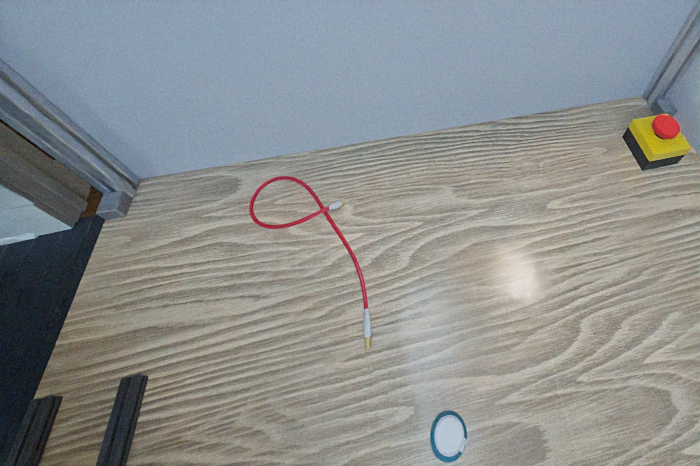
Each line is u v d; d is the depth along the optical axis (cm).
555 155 67.6
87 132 53.1
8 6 38.9
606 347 49.1
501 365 47.6
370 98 60.5
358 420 43.9
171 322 49.7
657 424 44.3
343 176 63.9
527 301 52.3
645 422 44.4
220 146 61.0
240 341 48.5
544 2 53.9
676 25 63.7
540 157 67.3
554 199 62.2
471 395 45.6
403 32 52.3
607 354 48.6
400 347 48.5
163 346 48.0
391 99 61.7
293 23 47.6
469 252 56.4
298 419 43.8
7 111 44.5
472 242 57.3
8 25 40.3
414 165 65.6
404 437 43.0
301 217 59.2
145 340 48.3
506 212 60.5
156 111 53.0
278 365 47.0
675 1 59.5
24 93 45.1
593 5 56.3
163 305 50.9
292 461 41.5
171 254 55.2
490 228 58.8
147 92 50.4
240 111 56.4
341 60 53.5
